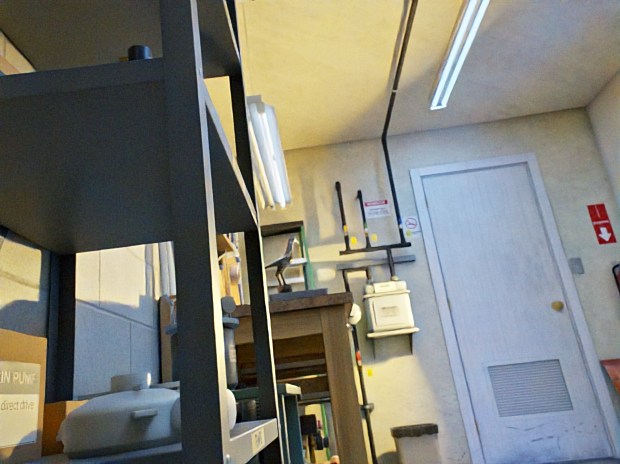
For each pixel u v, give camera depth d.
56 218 0.892
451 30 2.998
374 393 3.531
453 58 3.106
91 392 1.166
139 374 0.593
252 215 0.993
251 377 2.593
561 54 3.379
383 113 3.777
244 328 1.809
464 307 3.674
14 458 0.612
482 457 3.368
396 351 3.607
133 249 1.552
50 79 0.569
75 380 1.099
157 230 1.008
